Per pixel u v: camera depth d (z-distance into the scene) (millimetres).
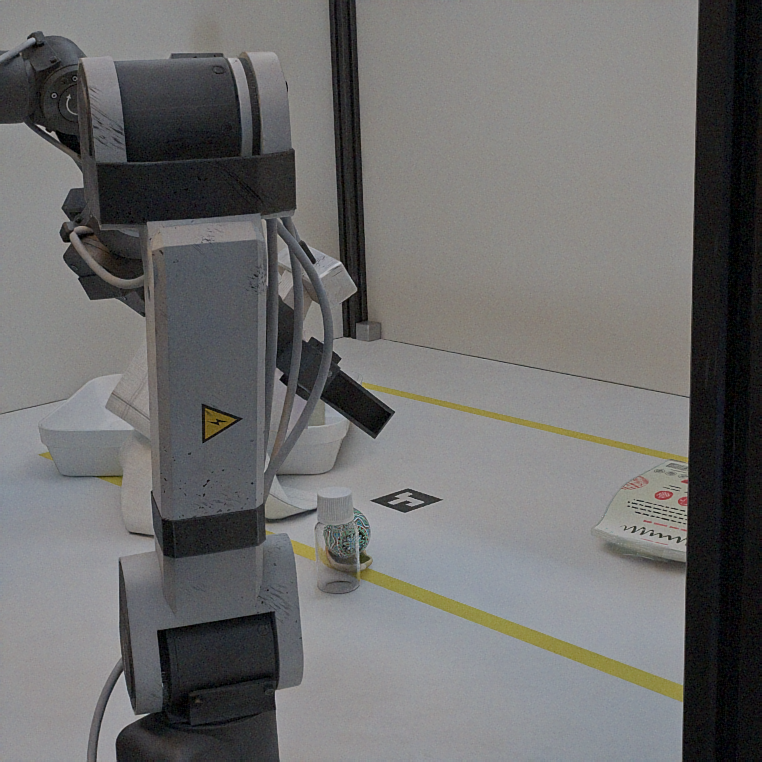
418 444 1489
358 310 2052
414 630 1007
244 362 611
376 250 2025
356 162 2004
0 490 1380
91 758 718
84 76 584
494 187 1820
